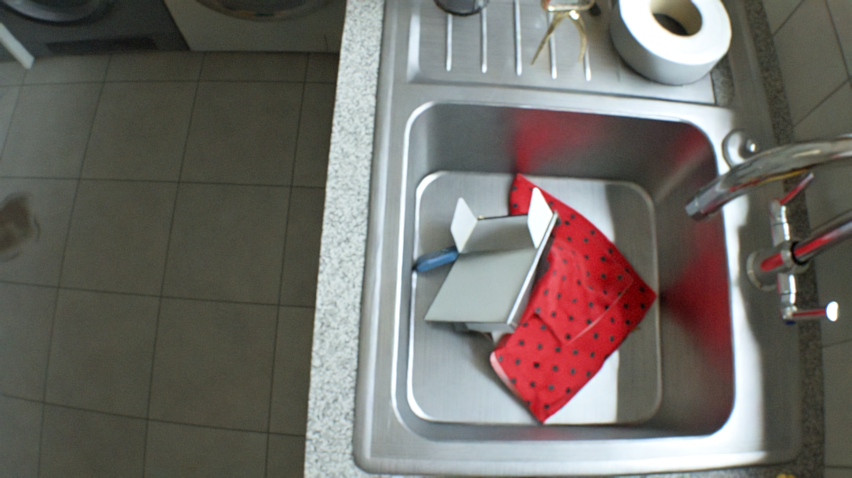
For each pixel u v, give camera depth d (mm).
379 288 664
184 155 1691
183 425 1469
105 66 1780
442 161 884
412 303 853
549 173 906
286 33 1688
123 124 1719
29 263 1584
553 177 913
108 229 1620
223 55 1792
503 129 791
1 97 1748
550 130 787
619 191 910
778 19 764
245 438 1465
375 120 725
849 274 608
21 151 1689
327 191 699
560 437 663
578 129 780
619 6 732
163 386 1497
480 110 750
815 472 606
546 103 736
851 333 594
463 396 817
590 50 769
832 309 527
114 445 1445
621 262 875
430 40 767
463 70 755
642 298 851
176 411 1479
